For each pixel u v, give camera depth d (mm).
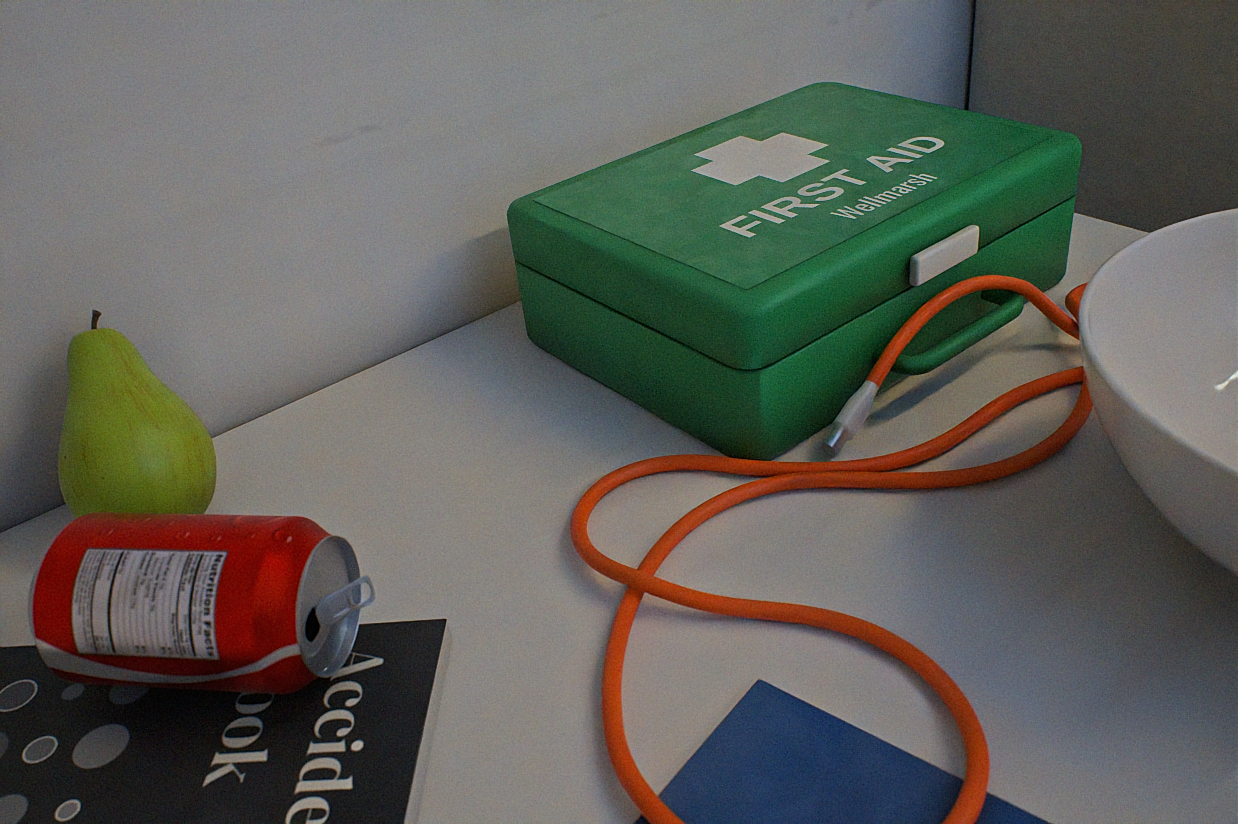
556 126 679
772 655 425
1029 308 628
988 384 567
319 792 377
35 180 505
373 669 424
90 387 499
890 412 555
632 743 397
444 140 633
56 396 547
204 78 535
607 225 567
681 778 376
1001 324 563
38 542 538
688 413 544
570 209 590
